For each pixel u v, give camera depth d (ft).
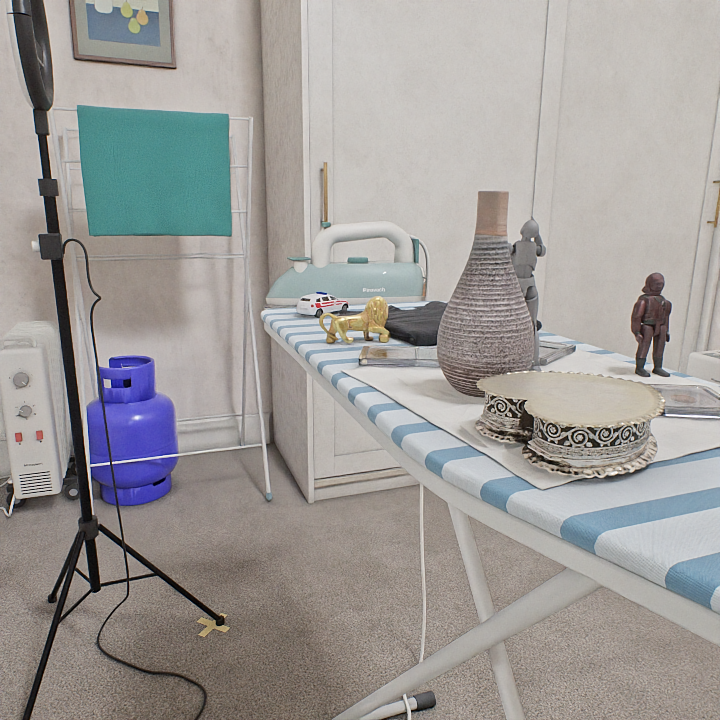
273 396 8.465
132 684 4.263
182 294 7.811
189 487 7.276
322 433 6.771
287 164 6.597
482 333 1.509
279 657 4.529
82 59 6.794
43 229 7.098
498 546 6.046
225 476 7.582
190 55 7.185
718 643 0.836
